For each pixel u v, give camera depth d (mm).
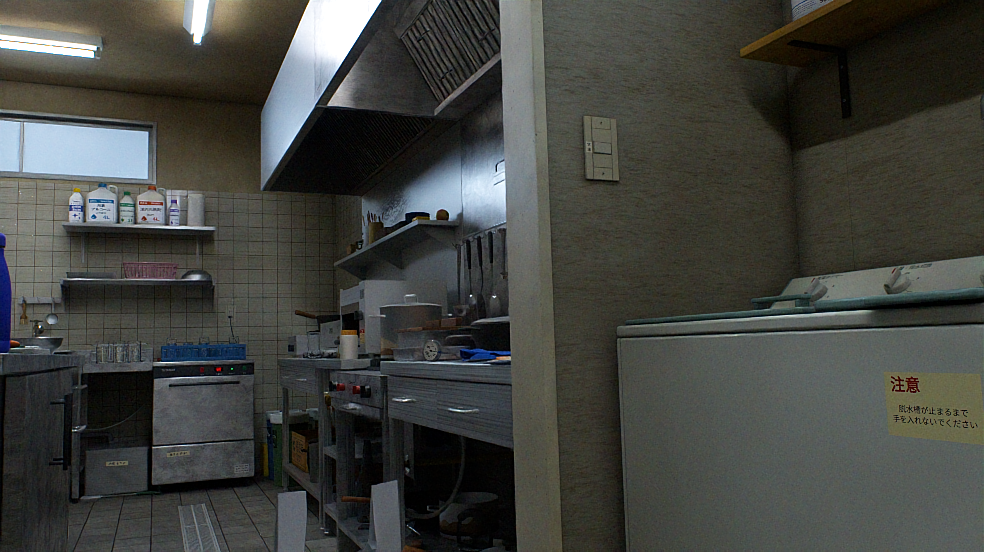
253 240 5543
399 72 3305
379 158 4270
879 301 855
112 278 4927
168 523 3832
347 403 2789
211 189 5462
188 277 5121
